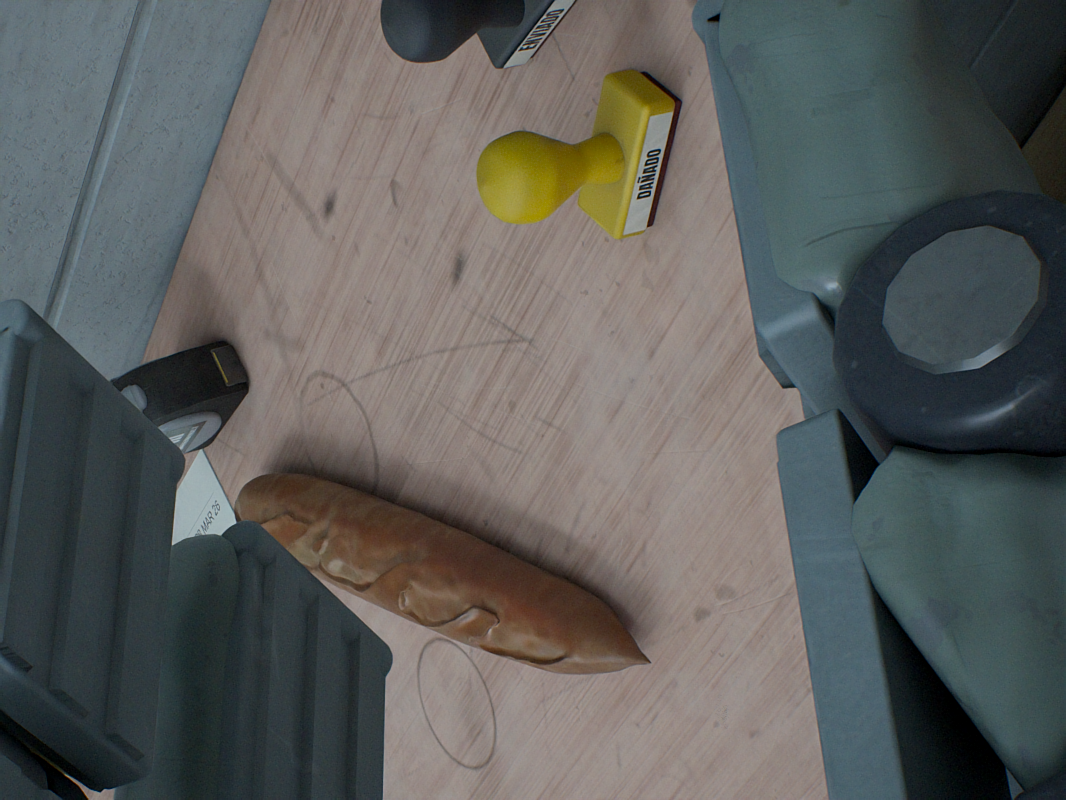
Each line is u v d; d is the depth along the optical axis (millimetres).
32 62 1148
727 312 949
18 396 162
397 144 1120
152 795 173
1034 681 108
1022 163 134
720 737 1022
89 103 1196
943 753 116
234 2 1183
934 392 117
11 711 155
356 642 191
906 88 132
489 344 1098
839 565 116
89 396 169
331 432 1240
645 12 944
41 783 157
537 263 1050
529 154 919
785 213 130
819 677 113
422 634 1214
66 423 166
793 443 122
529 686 1141
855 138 131
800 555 118
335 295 1203
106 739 158
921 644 112
